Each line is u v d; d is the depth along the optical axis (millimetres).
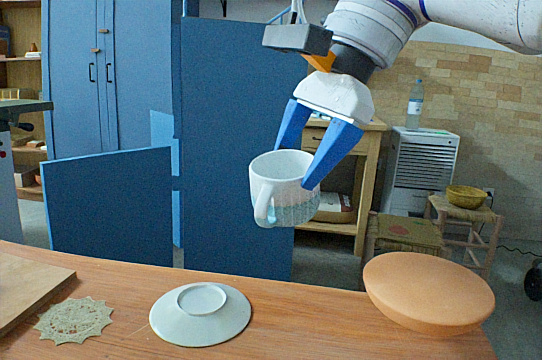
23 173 2829
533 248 2514
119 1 2120
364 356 438
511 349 1475
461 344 460
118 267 601
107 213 954
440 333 371
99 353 411
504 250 2475
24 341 409
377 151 2080
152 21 2128
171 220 1129
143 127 2318
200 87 1021
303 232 2576
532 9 286
